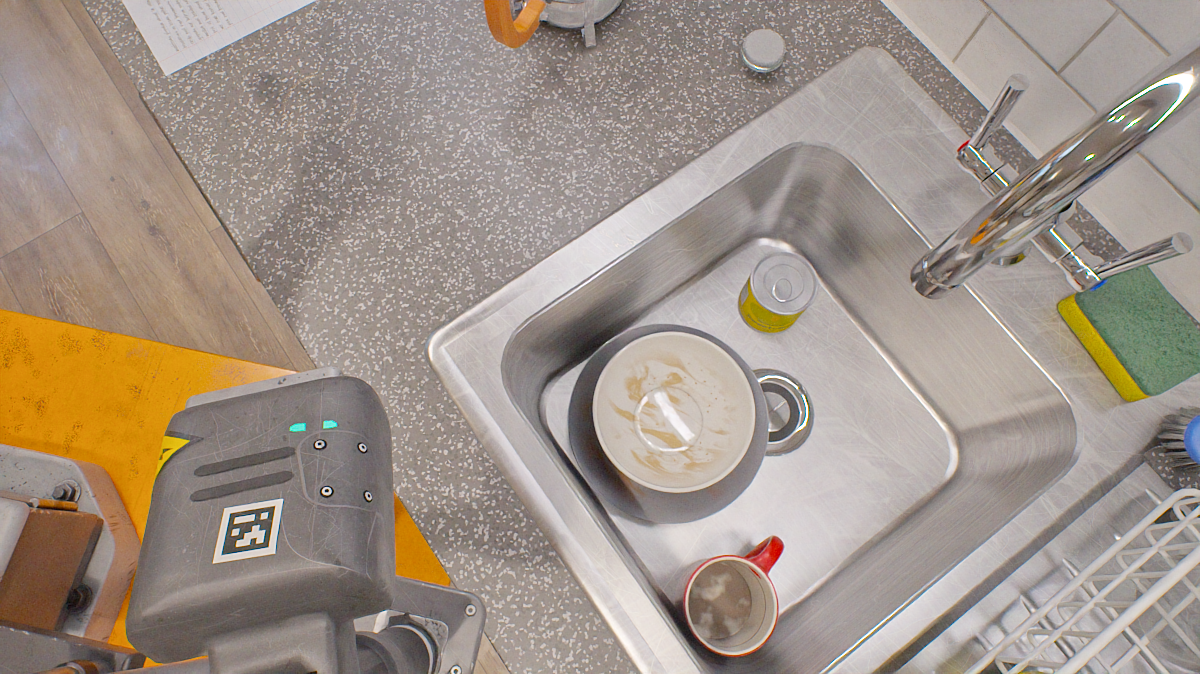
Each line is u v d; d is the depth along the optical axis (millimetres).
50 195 1665
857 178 690
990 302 644
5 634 587
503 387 621
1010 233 354
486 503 597
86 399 815
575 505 595
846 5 730
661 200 668
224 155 681
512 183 675
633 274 704
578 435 766
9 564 620
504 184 675
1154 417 617
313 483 208
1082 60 597
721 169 677
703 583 737
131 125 1714
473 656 335
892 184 674
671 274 774
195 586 192
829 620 648
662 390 782
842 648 578
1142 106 309
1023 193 341
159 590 192
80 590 713
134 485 790
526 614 575
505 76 706
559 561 585
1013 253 637
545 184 675
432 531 591
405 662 282
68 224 1646
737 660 692
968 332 681
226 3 726
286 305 642
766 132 688
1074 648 574
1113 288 613
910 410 792
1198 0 504
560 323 689
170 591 192
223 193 671
